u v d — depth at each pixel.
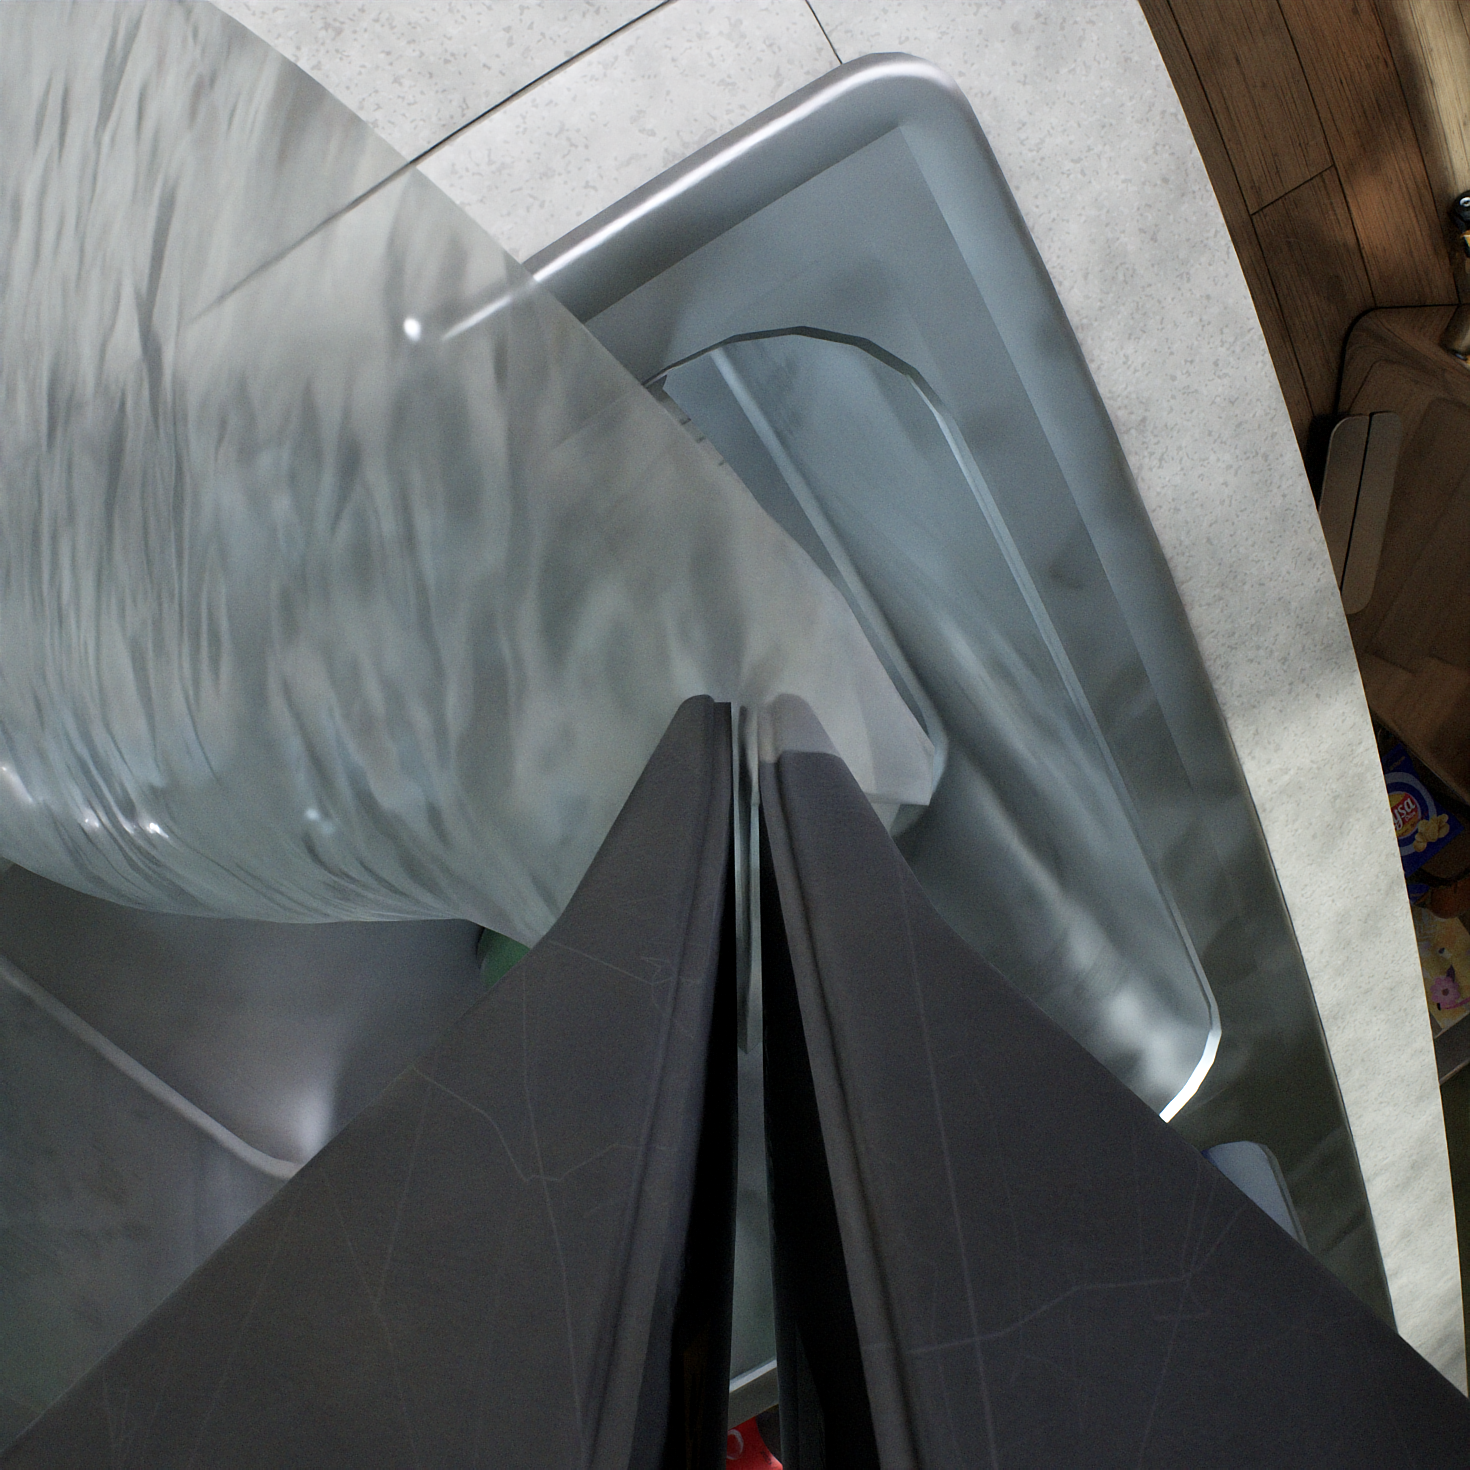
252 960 0.623
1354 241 1.426
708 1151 0.064
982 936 0.632
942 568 0.451
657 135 0.286
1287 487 0.386
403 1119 0.052
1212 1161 0.779
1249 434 0.372
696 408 0.543
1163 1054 0.547
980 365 0.335
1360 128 1.348
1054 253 0.326
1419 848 1.870
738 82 0.284
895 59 0.288
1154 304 0.342
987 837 0.648
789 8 0.277
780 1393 0.079
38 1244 0.505
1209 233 0.334
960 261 0.318
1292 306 1.451
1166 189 0.325
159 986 0.615
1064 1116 0.051
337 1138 0.051
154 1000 0.619
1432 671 1.476
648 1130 0.051
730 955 0.078
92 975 0.601
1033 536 0.367
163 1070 0.642
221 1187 0.650
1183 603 0.398
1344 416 1.476
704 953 0.063
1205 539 0.387
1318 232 1.408
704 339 0.312
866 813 0.074
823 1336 0.053
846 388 0.406
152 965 0.608
